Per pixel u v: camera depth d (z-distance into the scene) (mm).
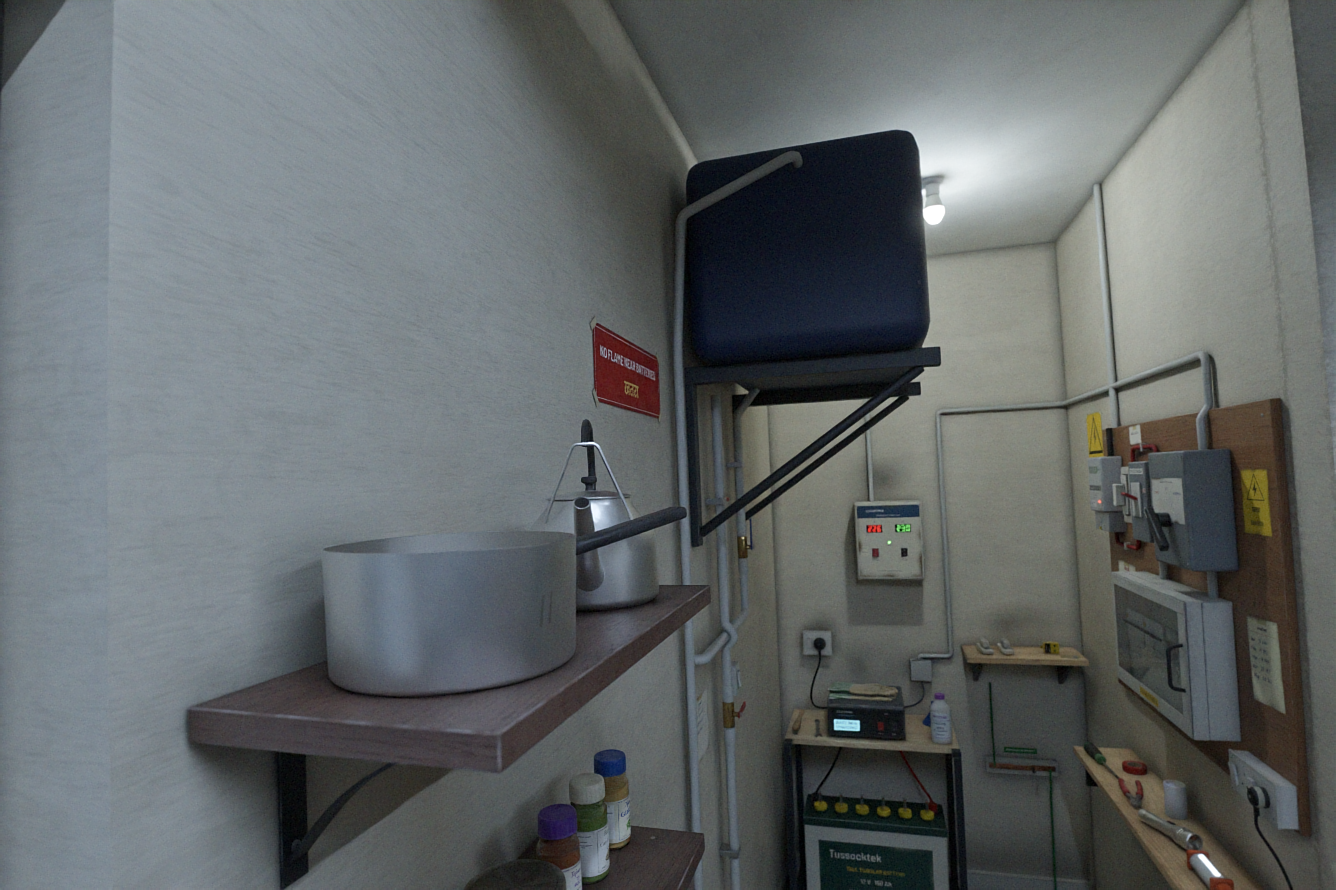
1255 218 1329
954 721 2758
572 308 1030
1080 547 2596
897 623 2833
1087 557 2517
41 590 397
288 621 501
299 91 536
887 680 2836
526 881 583
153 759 401
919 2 1293
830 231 1489
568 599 492
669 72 1492
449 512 703
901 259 1446
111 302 392
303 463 523
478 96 798
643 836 825
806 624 2936
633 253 1325
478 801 724
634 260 1328
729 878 1843
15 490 406
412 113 675
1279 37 1214
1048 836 2646
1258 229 1322
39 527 399
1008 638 2714
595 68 1175
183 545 427
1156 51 1467
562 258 1004
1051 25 1371
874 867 2464
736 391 2313
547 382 936
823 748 2897
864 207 1471
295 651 506
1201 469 1449
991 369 2769
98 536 385
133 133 408
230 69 475
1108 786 1905
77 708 385
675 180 1667
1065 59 1489
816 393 2154
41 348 405
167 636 413
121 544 390
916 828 2428
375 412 604
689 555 1495
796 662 2942
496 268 819
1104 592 2346
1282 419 1280
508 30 877
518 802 803
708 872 1632
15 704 400
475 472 753
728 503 2085
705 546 1771
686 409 1648
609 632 592
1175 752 1825
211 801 434
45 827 390
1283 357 1266
